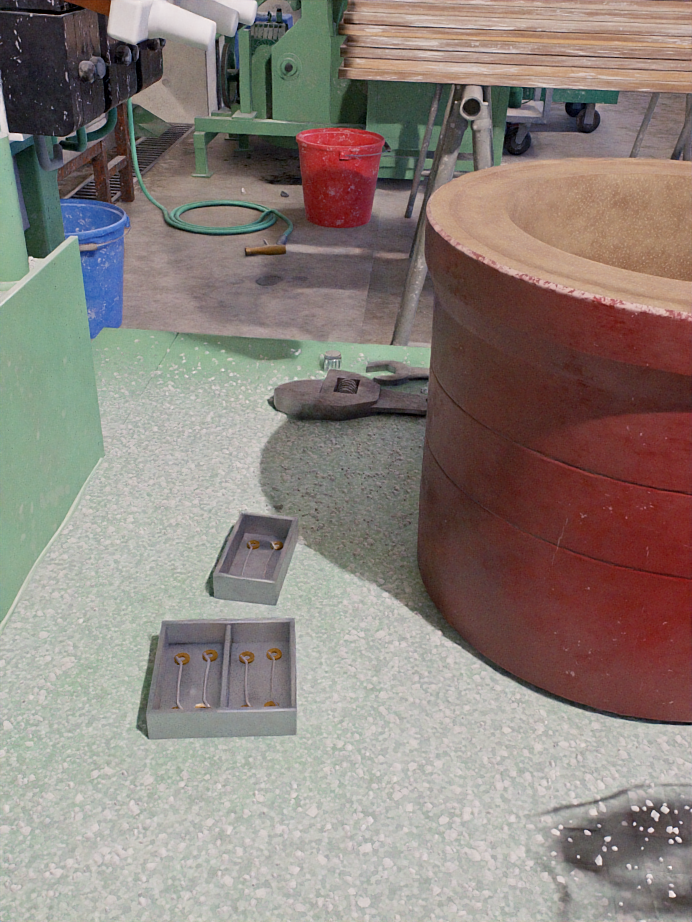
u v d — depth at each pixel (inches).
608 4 50.36
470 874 14.85
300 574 21.41
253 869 14.79
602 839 15.47
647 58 51.41
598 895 14.62
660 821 15.83
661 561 15.63
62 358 22.04
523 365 15.33
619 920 14.25
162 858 14.91
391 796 16.09
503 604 17.85
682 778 16.68
